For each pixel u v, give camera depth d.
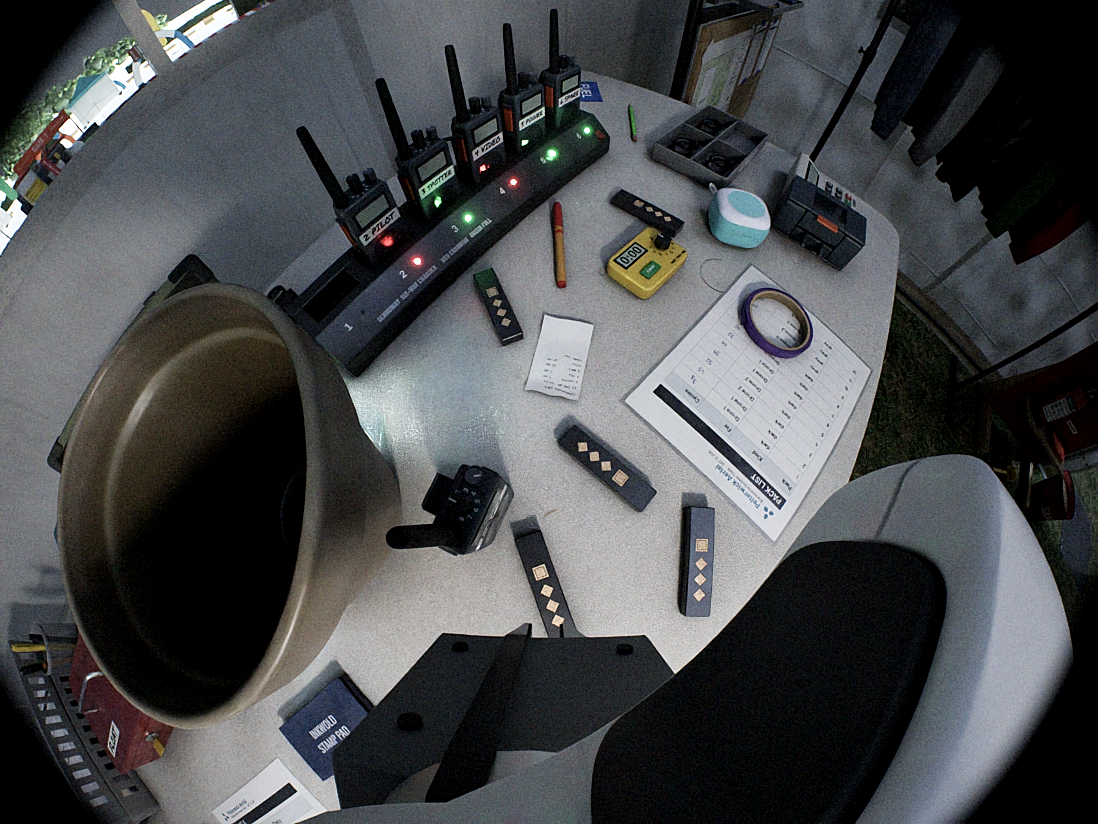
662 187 0.450
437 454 0.343
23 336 0.186
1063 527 0.724
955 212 0.755
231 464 0.270
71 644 0.238
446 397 0.362
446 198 0.365
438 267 0.374
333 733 0.244
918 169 0.773
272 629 0.201
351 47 0.345
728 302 0.383
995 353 0.928
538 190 0.414
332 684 0.261
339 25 0.306
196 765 0.225
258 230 0.436
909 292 1.167
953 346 1.117
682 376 0.356
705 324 0.374
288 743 0.249
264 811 0.213
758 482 0.317
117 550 0.156
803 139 1.053
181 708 0.096
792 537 0.298
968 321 0.982
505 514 0.322
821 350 0.358
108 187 0.214
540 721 0.070
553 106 0.390
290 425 0.295
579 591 0.297
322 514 0.122
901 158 0.799
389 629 0.292
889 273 0.396
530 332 0.381
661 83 1.093
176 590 0.183
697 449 0.331
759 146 0.453
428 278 0.371
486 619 0.293
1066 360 0.509
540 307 0.391
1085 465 0.573
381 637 0.289
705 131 0.481
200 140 0.281
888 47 0.514
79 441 0.143
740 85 0.790
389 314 0.358
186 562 0.206
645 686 0.085
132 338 0.160
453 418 0.354
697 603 0.275
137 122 0.198
